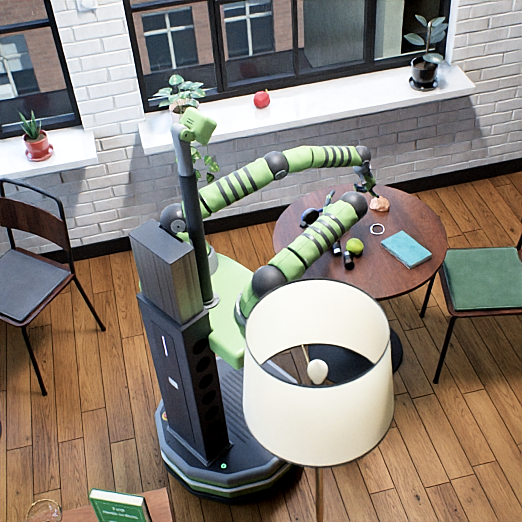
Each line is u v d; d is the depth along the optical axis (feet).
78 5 11.067
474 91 12.859
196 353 8.623
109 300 13.459
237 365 8.447
